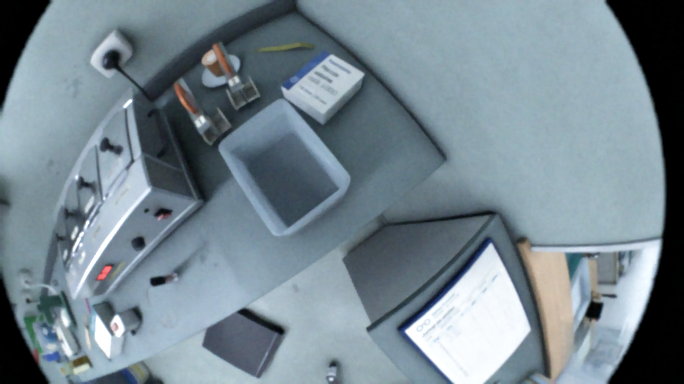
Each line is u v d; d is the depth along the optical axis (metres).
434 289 0.306
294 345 1.161
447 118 0.349
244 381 1.096
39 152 0.159
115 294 0.359
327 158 0.327
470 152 0.344
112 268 0.281
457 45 0.221
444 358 0.271
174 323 0.357
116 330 0.271
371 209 0.400
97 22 0.132
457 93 0.287
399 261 0.522
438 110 0.357
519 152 0.234
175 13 0.286
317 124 0.427
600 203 0.107
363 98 0.437
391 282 0.433
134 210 0.235
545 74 0.126
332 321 1.191
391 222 1.144
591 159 0.109
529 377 0.238
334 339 1.170
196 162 0.416
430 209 0.640
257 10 0.425
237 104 0.426
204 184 0.409
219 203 0.402
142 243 0.294
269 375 1.114
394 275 0.459
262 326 1.104
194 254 0.385
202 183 0.409
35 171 0.162
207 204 0.402
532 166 0.220
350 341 1.166
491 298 0.287
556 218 0.203
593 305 0.278
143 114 0.290
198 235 0.392
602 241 0.108
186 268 0.380
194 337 1.148
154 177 0.254
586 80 0.073
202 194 0.405
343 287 1.227
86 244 0.216
